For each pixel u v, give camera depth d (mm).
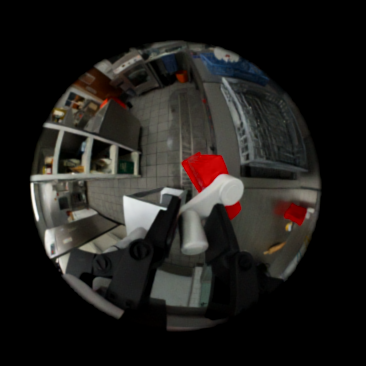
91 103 947
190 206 74
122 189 1583
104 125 590
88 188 2219
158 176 1330
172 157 1245
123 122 847
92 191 2097
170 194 1119
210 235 51
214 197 72
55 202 1005
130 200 516
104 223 1475
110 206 1785
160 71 789
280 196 226
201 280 363
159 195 1353
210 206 75
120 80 670
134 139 1142
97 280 85
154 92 1216
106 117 573
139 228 488
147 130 1324
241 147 261
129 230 556
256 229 278
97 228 1206
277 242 216
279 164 157
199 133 1103
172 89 1105
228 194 68
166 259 1468
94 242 808
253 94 171
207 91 276
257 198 276
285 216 202
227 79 155
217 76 223
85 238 785
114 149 838
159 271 1222
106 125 615
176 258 1396
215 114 292
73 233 717
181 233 55
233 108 222
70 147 481
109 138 709
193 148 1151
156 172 1334
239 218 306
